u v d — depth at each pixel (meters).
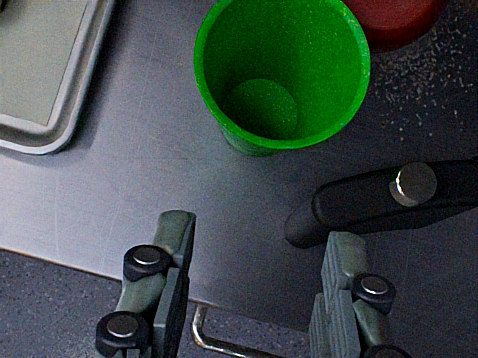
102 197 0.418
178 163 0.426
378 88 0.446
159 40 0.437
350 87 0.347
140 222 0.418
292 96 0.432
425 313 0.426
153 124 0.428
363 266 0.237
